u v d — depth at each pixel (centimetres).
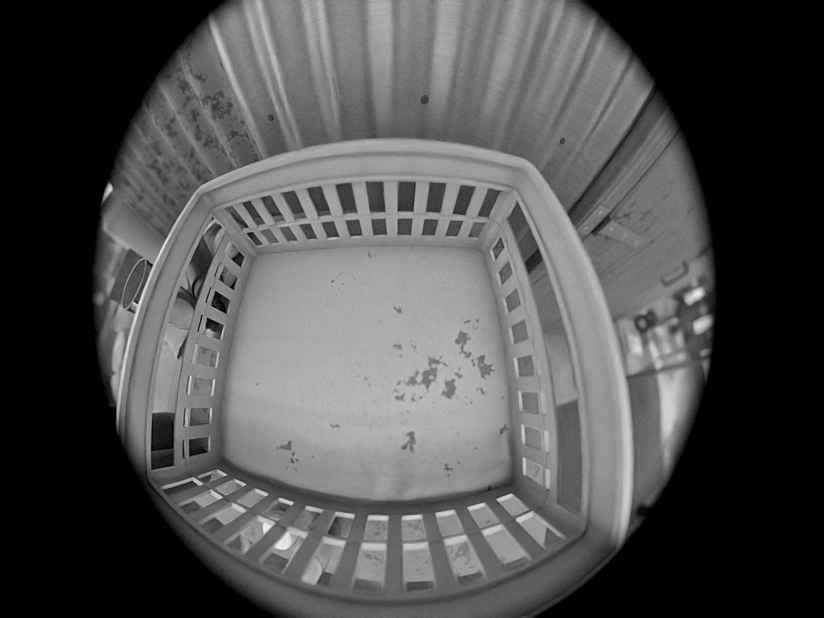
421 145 12.8
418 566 9.7
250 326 19.7
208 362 17.2
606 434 5.7
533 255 43.9
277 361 18.3
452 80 14.4
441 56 12.6
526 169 13.5
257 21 6.1
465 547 10.7
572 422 88.6
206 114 12.6
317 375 18.1
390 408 17.1
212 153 18.0
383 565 9.7
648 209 17.4
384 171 15.3
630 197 17.7
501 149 21.8
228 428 14.0
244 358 17.9
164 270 8.8
